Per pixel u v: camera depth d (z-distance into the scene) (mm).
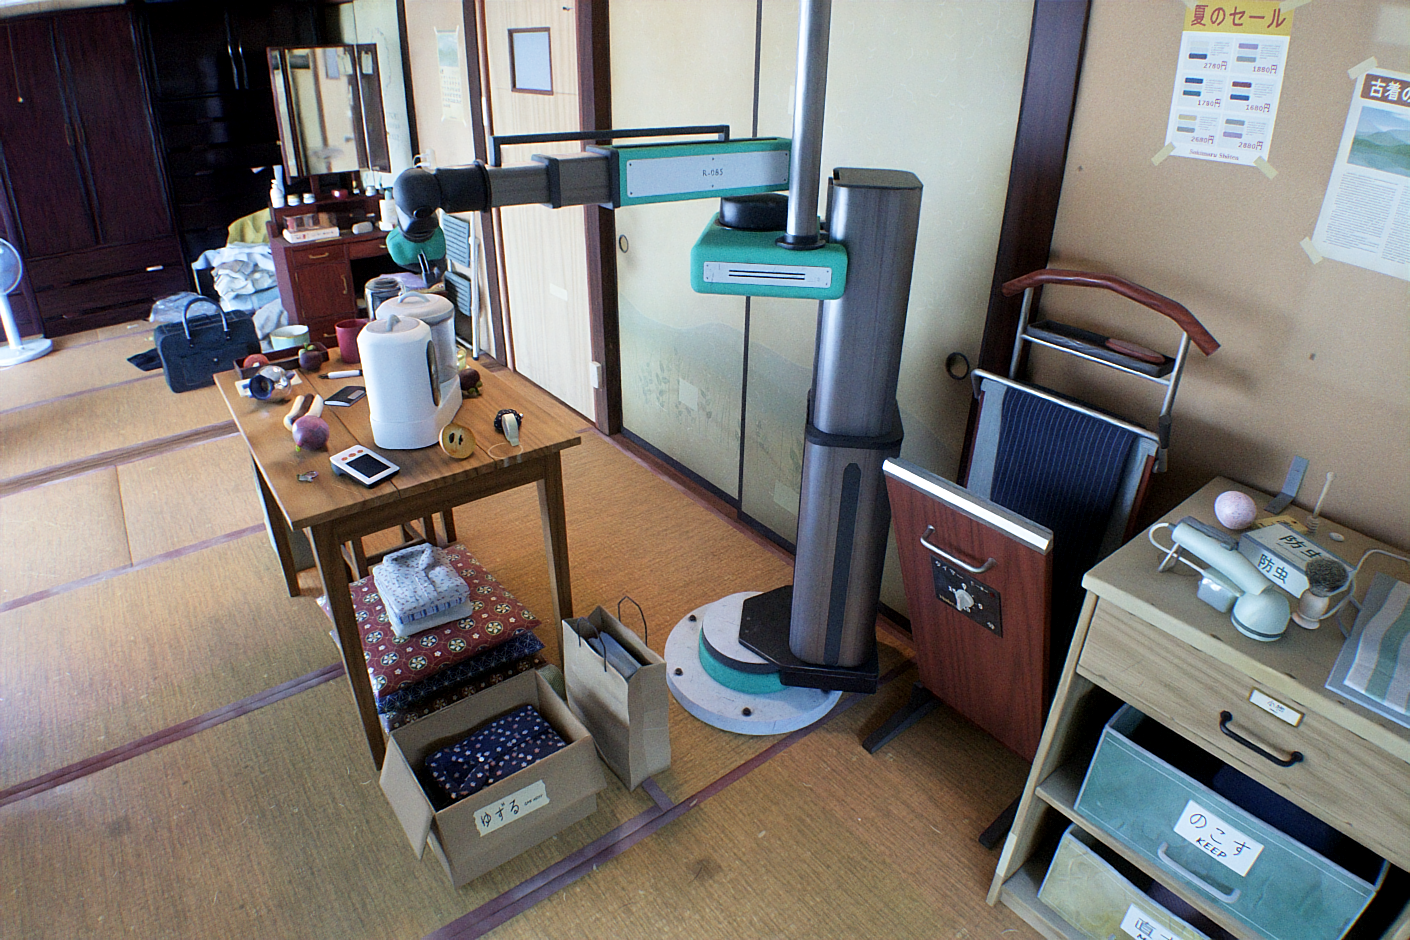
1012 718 1636
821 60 1261
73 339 4357
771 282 1408
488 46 3254
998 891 1482
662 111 2530
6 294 4242
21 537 2540
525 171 1254
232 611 2254
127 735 1811
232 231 4767
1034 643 1401
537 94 3036
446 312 1722
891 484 1457
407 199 1172
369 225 3999
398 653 1877
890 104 1807
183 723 1859
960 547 1404
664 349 2906
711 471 2884
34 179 4028
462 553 2261
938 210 1789
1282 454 1340
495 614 2012
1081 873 1341
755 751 1858
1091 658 1180
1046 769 1338
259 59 4537
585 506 2823
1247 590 1011
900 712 1919
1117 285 1360
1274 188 1233
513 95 3196
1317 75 1130
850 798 1743
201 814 1633
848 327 1533
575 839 1637
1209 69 1255
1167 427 1265
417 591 1947
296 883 1507
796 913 1500
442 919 1463
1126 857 1221
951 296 1827
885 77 1795
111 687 1950
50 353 4153
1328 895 975
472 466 1596
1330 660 962
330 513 1440
